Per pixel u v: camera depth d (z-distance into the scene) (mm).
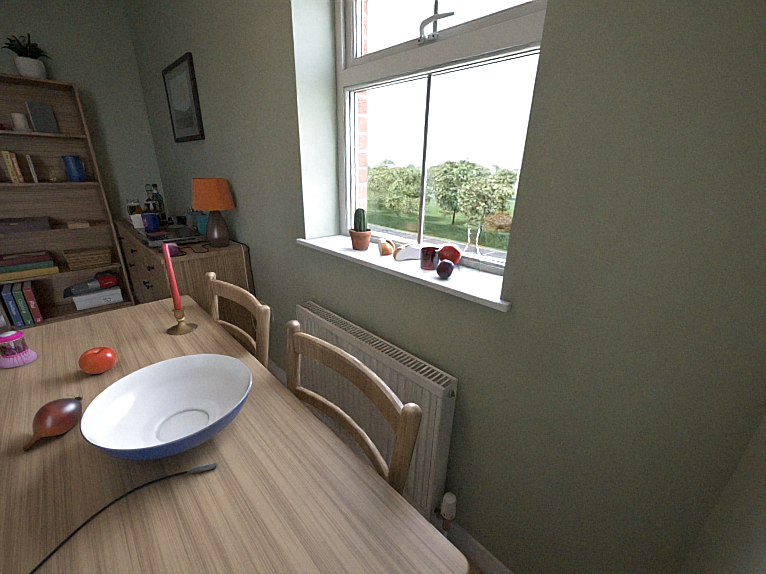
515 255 780
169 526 504
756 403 542
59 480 571
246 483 574
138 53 2681
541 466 861
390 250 1209
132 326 1111
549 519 881
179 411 719
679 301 583
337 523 514
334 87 1357
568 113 637
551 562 909
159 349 978
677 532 669
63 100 2529
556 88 642
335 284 1368
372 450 717
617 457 719
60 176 2628
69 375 850
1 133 2260
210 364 786
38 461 606
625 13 547
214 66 1718
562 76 631
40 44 2394
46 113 2438
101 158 2786
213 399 743
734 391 558
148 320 1156
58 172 2614
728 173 505
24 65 2225
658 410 644
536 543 931
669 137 543
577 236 676
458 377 998
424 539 495
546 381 797
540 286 754
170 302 1309
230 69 1598
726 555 473
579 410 755
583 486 791
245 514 524
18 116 2275
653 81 542
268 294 1899
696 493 630
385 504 545
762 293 509
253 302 1065
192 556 466
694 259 556
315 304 1449
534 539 932
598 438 739
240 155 1740
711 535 568
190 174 2430
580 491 799
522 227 753
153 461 612
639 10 534
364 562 464
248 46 1429
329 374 1379
